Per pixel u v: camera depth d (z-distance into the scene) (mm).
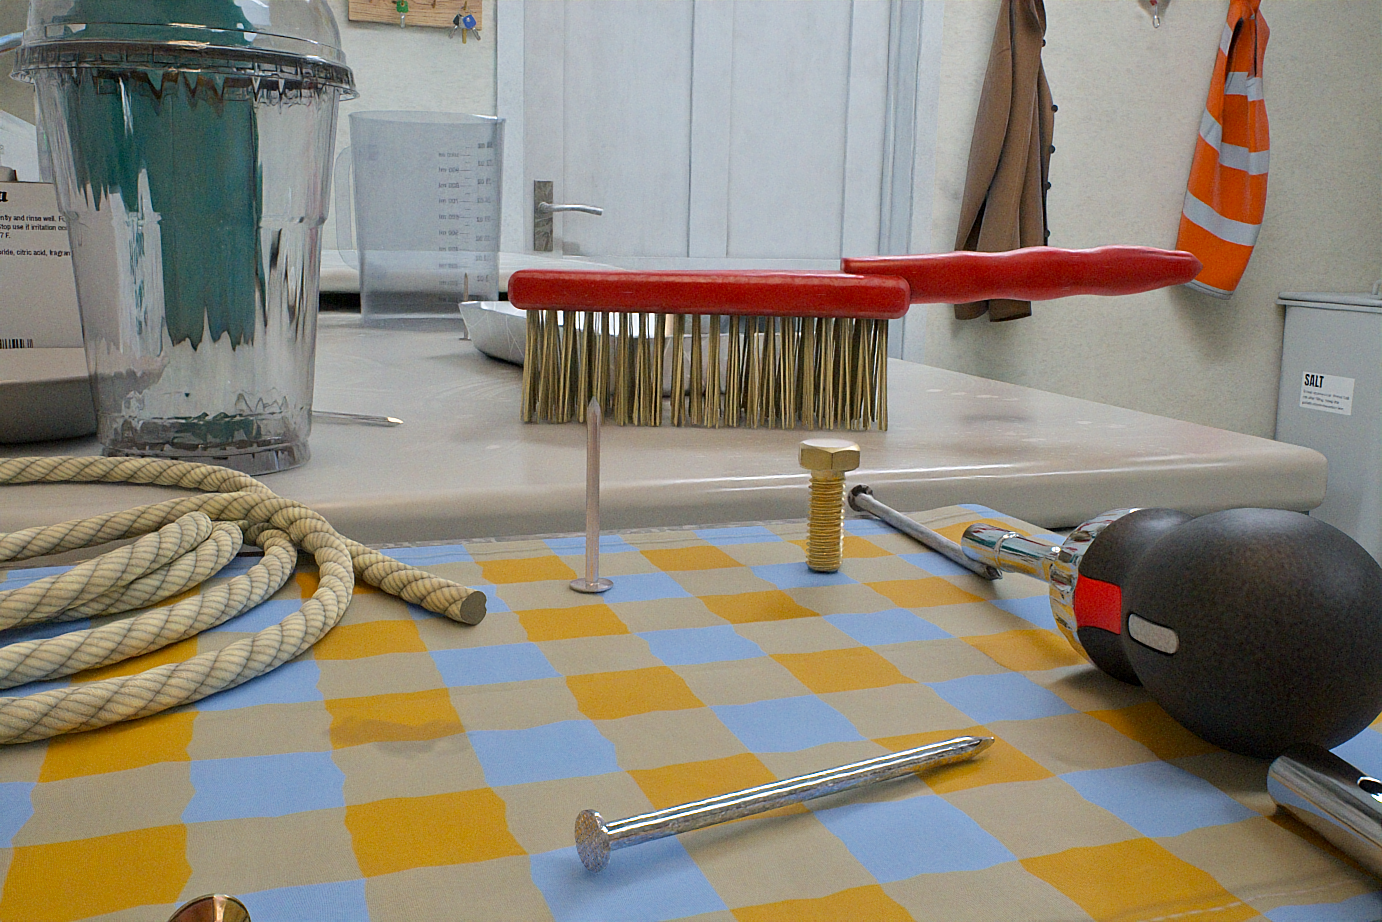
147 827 175
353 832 177
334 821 180
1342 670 188
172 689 214
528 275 511
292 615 246
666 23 2795
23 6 2272
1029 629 274
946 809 188
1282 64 3224
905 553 336
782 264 2971
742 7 2847
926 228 2948
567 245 2805
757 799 179
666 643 259
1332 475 3196
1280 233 3314
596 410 289
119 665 239
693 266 2898
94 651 232
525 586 297
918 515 377
